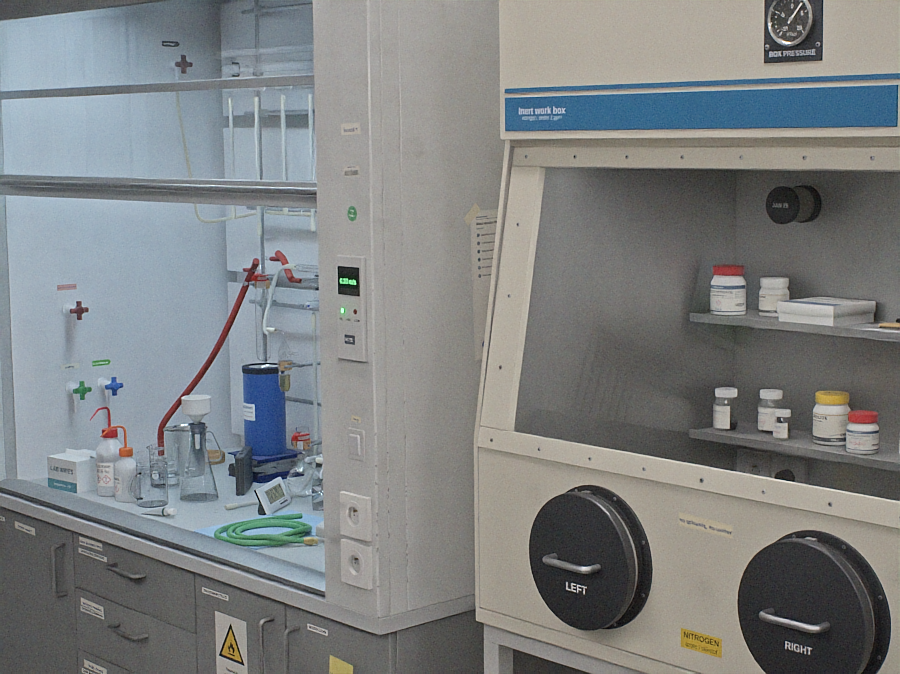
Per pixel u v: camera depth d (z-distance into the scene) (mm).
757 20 2551
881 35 2391
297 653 3455
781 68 2526
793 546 2449
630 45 2748
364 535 3182
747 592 2521
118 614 3999
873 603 2392
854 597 2376
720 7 2602
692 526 2657
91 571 4080
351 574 3222
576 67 2843
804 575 2438
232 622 3628
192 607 3746
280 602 3485
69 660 4204
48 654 4287
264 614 3534
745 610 2527
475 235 3282
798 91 2503
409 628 3251
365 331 3136
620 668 2833
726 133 2615
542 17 2893
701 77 2642
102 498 4287
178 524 3991
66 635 4205
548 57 2891
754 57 2562
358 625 3245
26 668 4387
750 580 2514
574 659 2915
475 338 3304
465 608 3346
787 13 2504
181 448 4516
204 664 3729
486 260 3307
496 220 3317
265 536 3750
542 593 2857
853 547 2430
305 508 4144
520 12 2932
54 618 4245
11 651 4444
